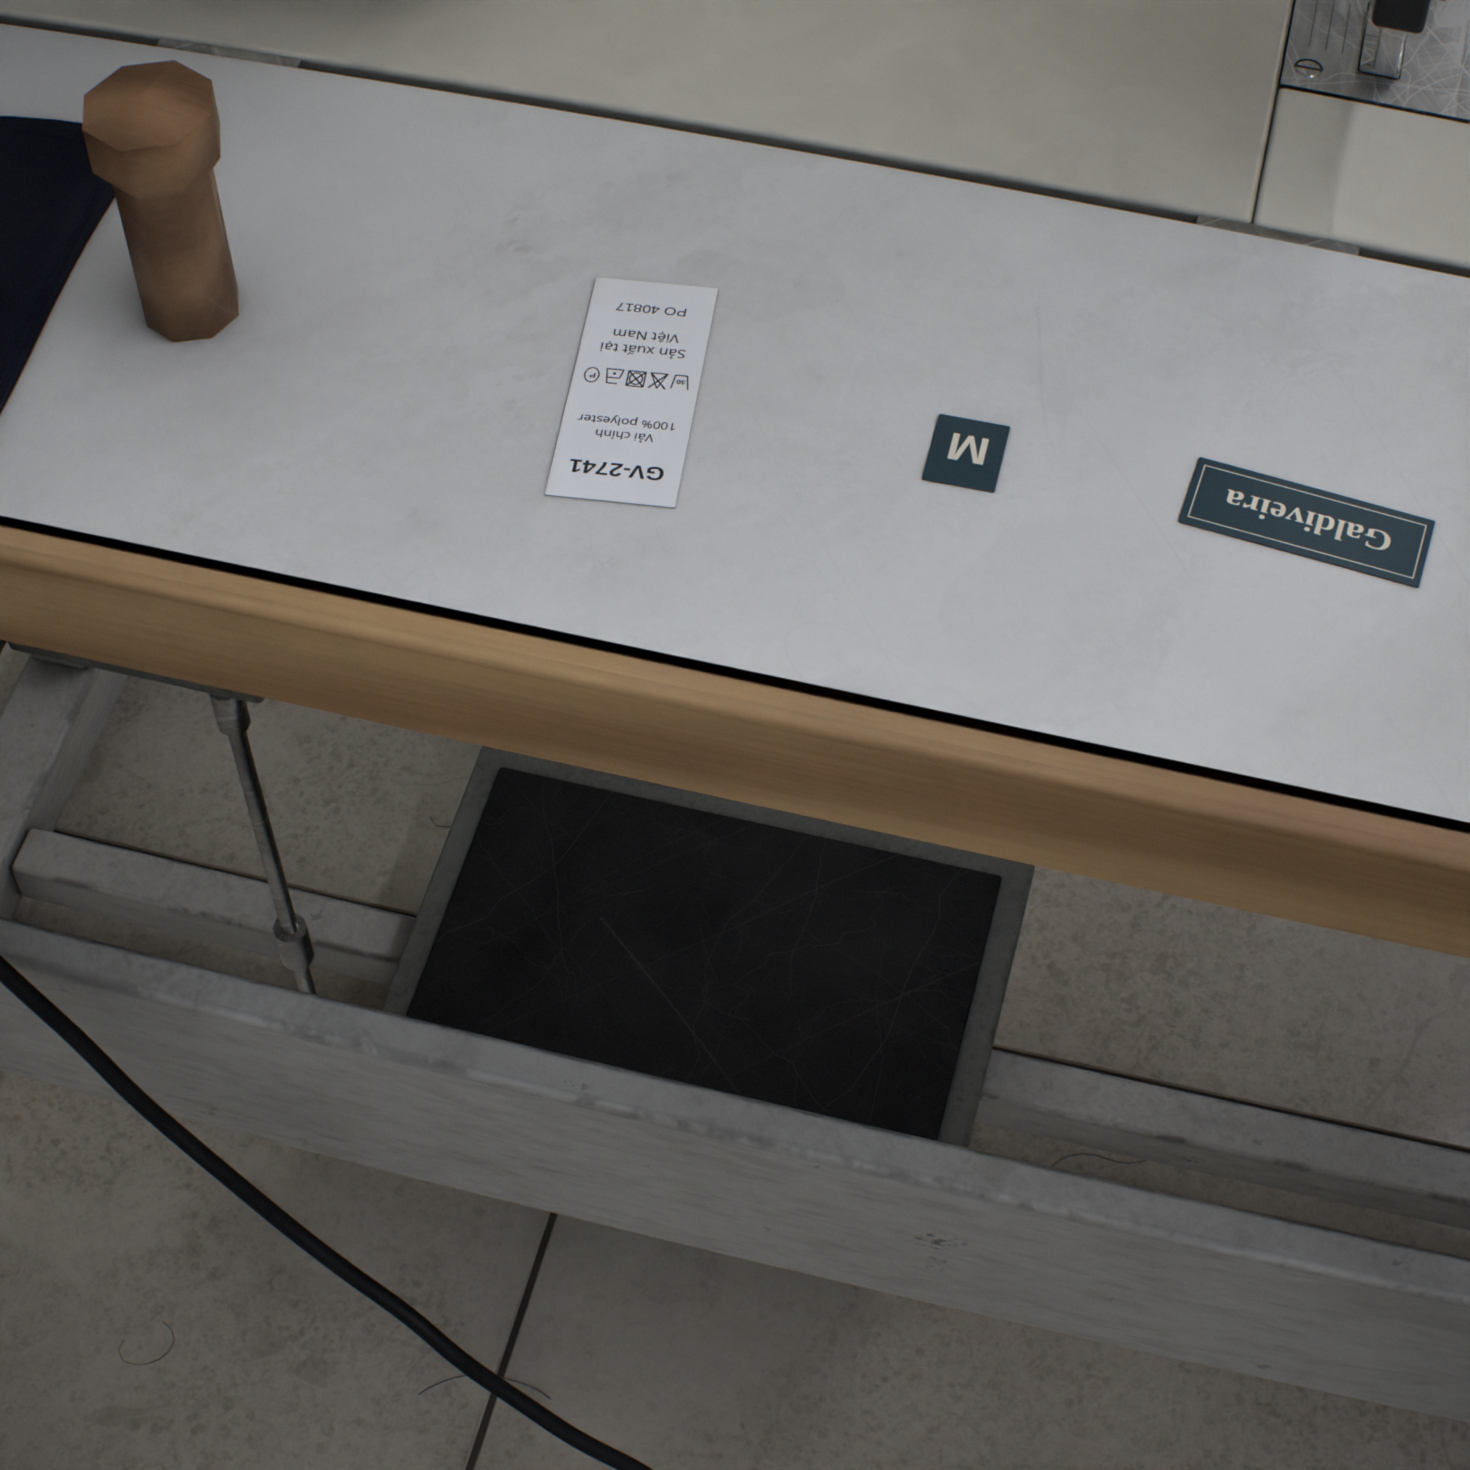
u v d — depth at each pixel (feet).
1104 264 2.264
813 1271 3.456
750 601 2.053
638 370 2.193
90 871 4.617
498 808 4.548
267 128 2.377
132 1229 4.413
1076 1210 3.142
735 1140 3.210
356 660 2.072
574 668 2.020
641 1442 4.192
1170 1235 3.124
